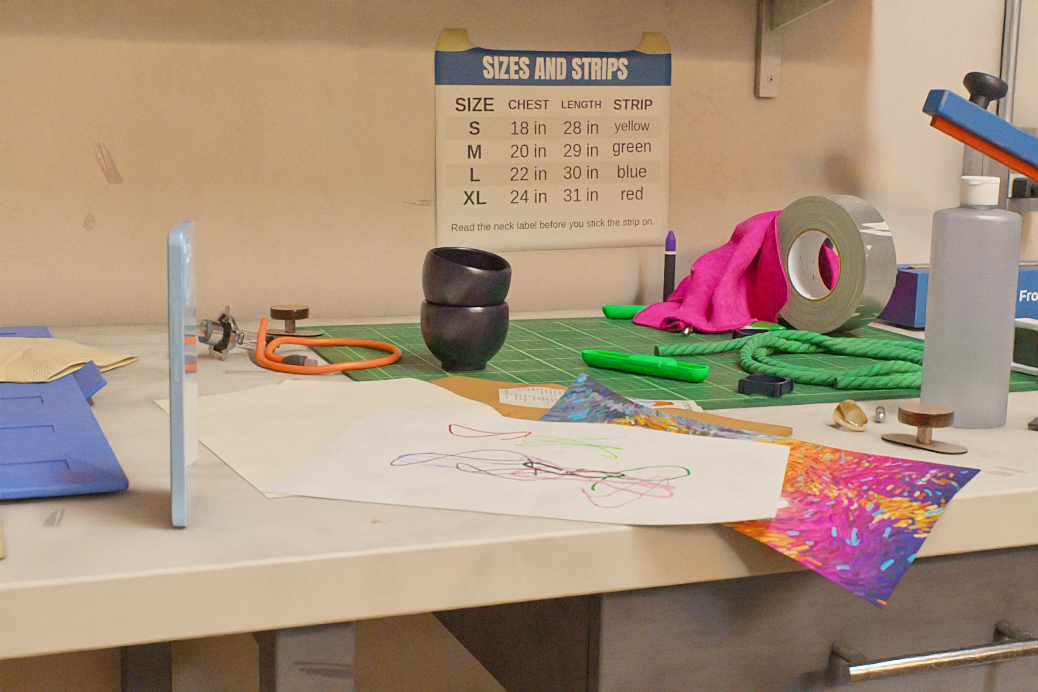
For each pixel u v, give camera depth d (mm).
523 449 962
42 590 714
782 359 1356
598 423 1047
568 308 1674
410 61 1560
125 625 732
